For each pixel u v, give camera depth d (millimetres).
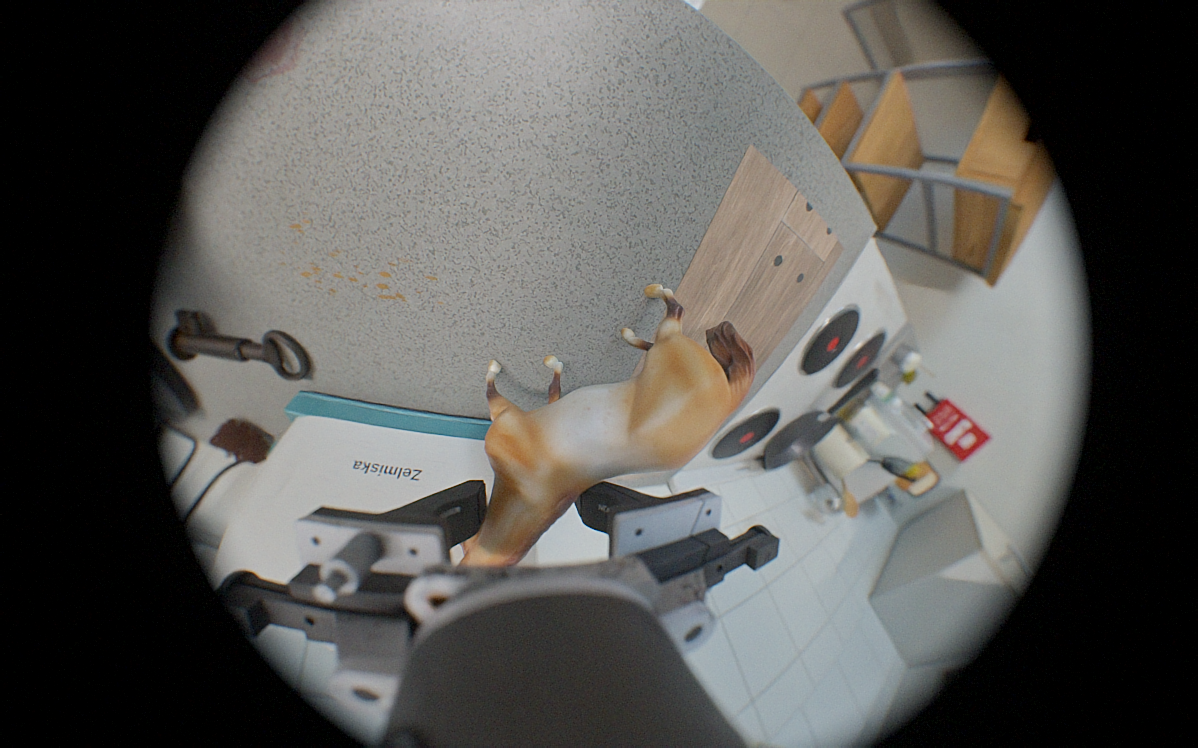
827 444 576
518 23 64
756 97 107
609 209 140
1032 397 273
